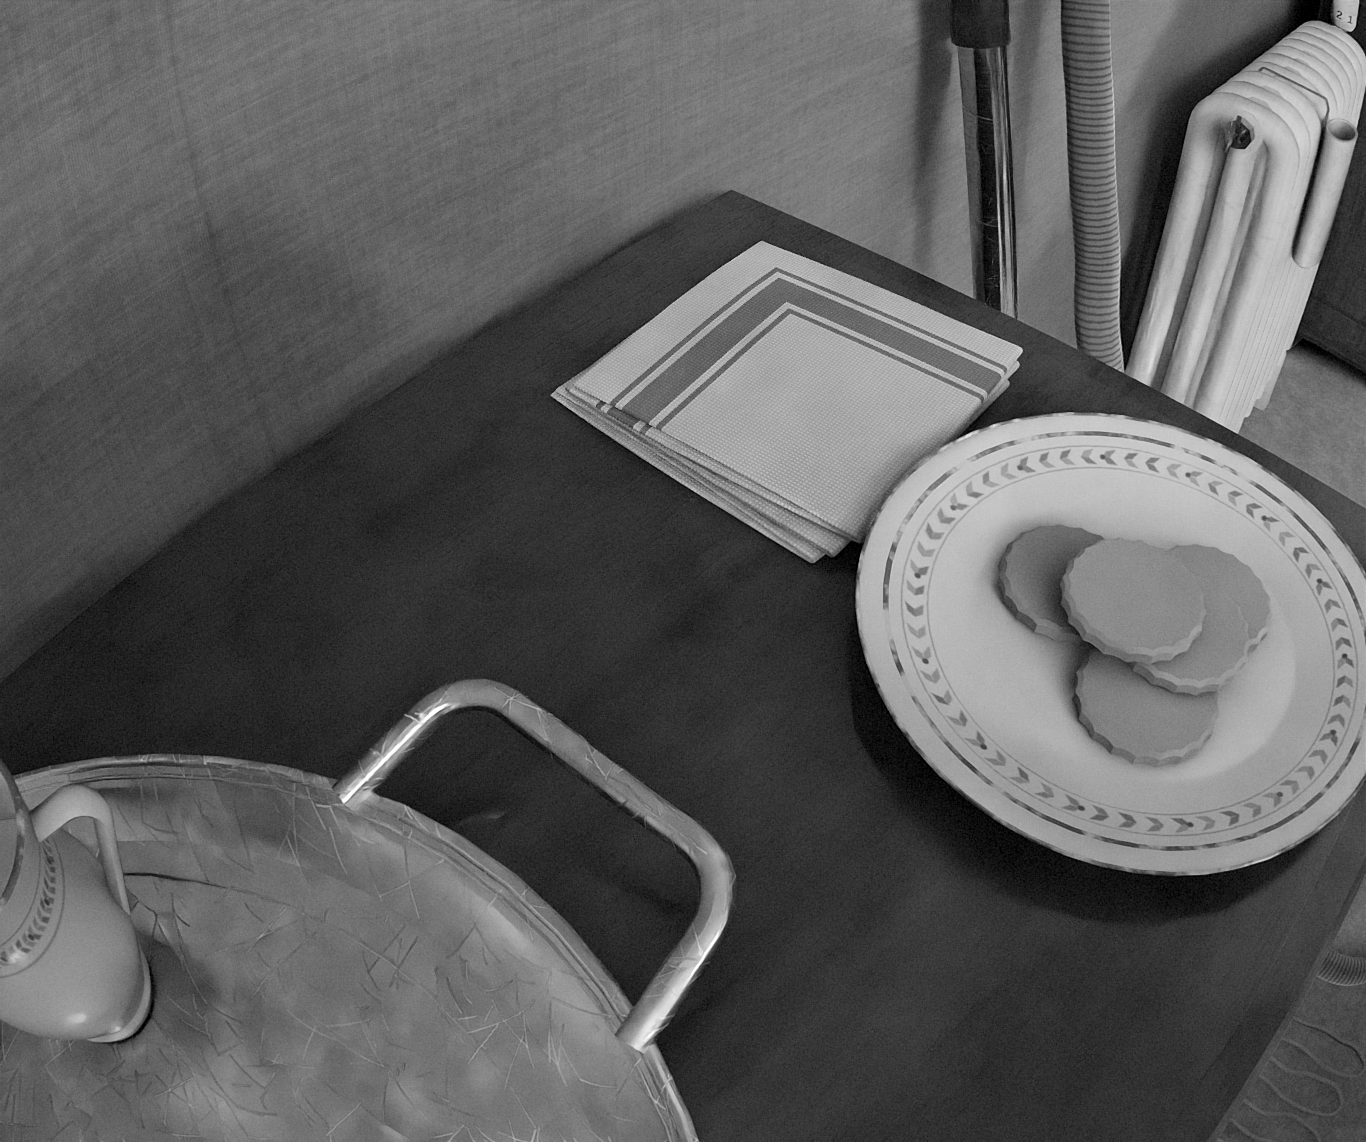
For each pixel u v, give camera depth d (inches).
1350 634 13.90
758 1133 9.86
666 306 19.56
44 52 10.07
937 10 26.82
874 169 28.39
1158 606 13.62
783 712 13.68
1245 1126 37.12
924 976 11.21
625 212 21.56
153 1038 9.60
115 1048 9.34
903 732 12.66
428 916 11.26
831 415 16.89
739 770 13.07
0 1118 8.36
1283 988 10.76
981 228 28.08
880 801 12.81
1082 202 31.71
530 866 12.04
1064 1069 10.31
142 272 13.46
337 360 17.50
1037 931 11.57
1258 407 71.38
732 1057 10.50
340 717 13.31
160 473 15.40
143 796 11.60
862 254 20.97
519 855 12.13
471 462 16.65
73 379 13.20
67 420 13.40
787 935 11.56
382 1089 9.76
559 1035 10.32
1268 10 55.23
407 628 14.38
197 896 11.14
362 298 17.29
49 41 10.05
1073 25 28.43
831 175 26.89
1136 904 11.76
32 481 13.22
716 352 17.90
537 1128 9.65
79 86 10.91
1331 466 67.77
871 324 18.56
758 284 19.30
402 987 10.70
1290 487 15.74
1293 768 12.50
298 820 11.69
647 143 21.00
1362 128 58.80
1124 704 13.17
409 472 16.46
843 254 20.95
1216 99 41.05
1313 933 11.25
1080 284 33.55
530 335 18.90
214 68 12.71
